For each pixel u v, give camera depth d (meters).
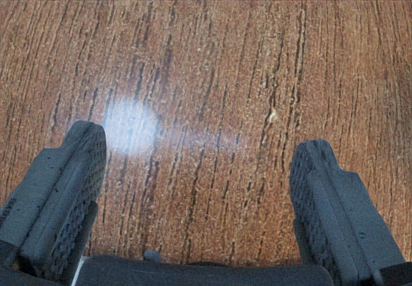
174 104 0.299
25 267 0.057
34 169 0.088
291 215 0.263
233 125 0.294
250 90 0.307
